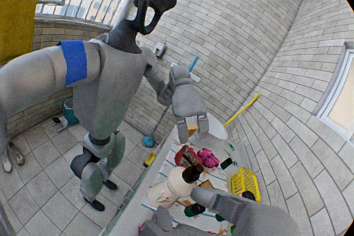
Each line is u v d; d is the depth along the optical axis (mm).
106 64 193
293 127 389
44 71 79
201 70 1128
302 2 365
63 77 113
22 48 208
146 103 1459
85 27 809
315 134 246
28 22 163
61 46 103
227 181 446
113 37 214
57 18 502
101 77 201
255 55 896
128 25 213
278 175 345
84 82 159
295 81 470
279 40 733
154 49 1121
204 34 974
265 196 340
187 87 296
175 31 1038
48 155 710
